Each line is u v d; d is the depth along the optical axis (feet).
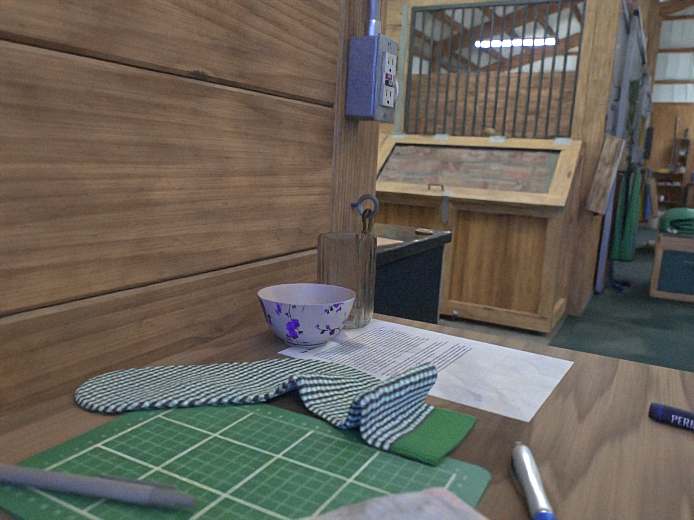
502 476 1.175
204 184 1.850
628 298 16.277
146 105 1.605
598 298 16.062
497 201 11.968
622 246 16.660
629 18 15.744
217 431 1.273
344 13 2.468
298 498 1.042
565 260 13.618
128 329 1.652
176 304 1.809
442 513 0.991
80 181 1.453
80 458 1.133
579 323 13.331
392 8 15.170
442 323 12.693
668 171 40.721
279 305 1.783
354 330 2.105
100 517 0.958
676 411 1.447
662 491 1.153
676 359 11.118
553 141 12.765
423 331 2.141
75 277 1.476
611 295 16.546
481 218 12.425
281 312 1.793
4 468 1.033
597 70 13.084
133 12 1.527
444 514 0.991
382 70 2.498
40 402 1.434
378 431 1.274
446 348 1.960
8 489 1.020
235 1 1.867
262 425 1.312
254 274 2.149
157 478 1.080
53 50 1.388
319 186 2.477
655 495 1.137
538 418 1.457
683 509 1.095
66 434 1.245
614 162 13.195
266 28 2.024
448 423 1.361
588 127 13.319
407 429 1.316
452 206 12.548
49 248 1.401
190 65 1.730
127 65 1.579
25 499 0.995
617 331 12.840
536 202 11.626
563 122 24.541
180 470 1.111
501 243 12.297
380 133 14.713
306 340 1.834
